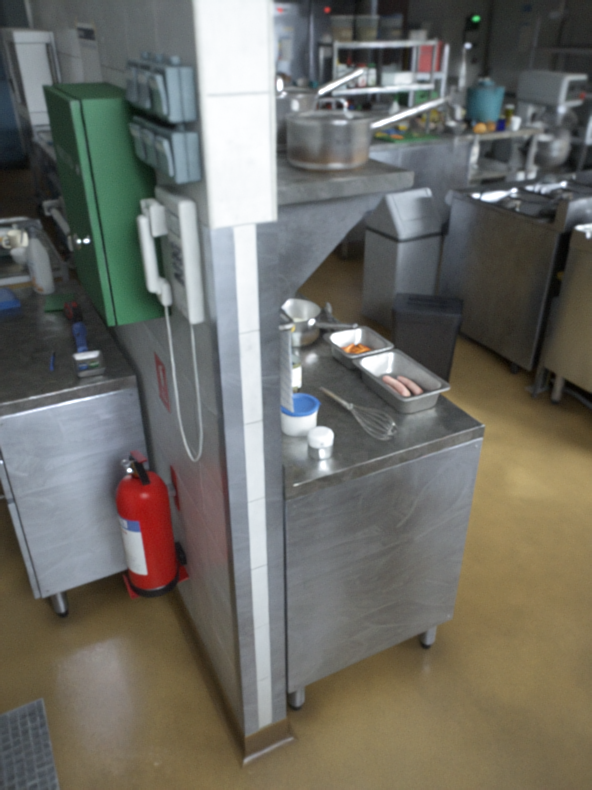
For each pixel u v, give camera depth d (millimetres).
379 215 4051
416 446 1611
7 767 1827
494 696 2006
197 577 1906
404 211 3975
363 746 1870
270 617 1618
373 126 1268
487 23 8250
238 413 1286
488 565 2474
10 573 2442
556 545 2568
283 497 1496
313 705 1977
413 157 5342
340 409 1761
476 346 4092
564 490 2862
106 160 1248
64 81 1934
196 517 1727
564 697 2006
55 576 2129
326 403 1788
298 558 1599
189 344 1383
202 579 1847
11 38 1904
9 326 2223
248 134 1045
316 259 1301
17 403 1803
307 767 1819
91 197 1267
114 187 1276
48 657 2127
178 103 997
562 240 3265
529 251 3411
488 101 5913
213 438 1388
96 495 2057
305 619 1723
